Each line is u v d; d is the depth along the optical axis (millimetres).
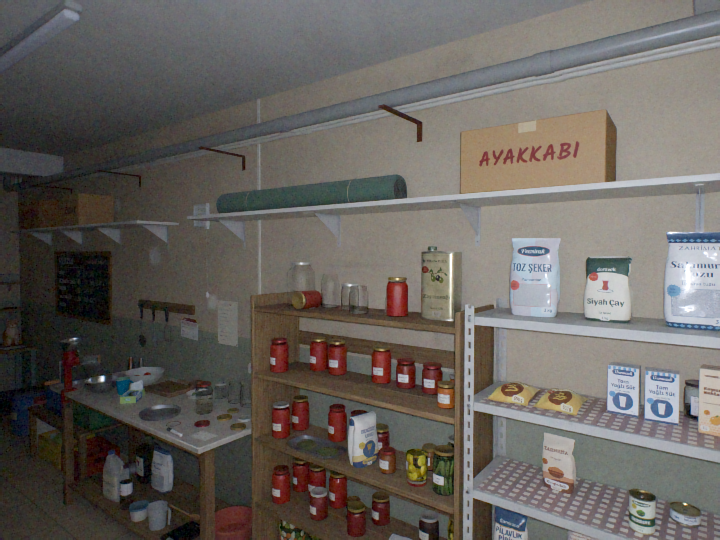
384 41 2127
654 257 1681
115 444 4150
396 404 1951
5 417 4935
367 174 2434
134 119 3373
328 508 2434
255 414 2487
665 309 1486
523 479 1820
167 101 2972
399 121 2310
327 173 2597
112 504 3100
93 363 3375
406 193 2205
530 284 1728
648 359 1699
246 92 2803
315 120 2252
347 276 2529
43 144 4152
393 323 1937
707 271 1416
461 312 1768
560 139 1579
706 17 1335
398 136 2315
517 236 1974
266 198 2566
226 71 2480
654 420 1527
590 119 1526
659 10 1655
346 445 2383
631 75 1711
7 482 3720
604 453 1793
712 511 1596
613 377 1607
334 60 2337
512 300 1773
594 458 1814
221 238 3178
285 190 2501
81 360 3249
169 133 3527
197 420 2653
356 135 2471
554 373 1896
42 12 1875
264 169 2905
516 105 1964
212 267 3245
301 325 2744
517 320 1628
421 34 2059
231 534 2619
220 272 3193
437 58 2178
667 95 1646
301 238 2728
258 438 2472
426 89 1877
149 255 3737
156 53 2258
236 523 2875
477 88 1793
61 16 1805
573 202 1839
